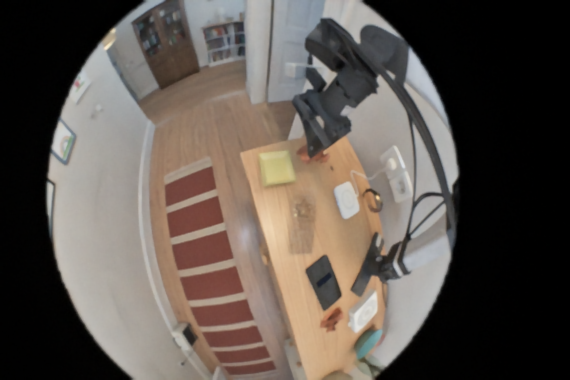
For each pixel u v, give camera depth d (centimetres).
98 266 31.4
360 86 9.4
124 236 71.2
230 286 100.2
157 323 60.6
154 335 47.1
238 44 164.1
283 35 67.3
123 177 83.5
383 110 19.6
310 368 16.3
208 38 131.6
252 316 91.8
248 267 105.5
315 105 17.4
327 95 15.0
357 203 30.9
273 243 29.8
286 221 31.1
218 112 151.4
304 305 25.2
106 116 50.3
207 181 125.5
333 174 34.4
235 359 73.1
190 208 118.6
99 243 40.0
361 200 32.2
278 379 57.2
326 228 30.4
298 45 79.1
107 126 55.0
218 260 106.4
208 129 143.7
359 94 10.5
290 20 49.7
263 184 31.5
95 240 36.5
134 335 27.8
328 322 21.3
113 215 63.3
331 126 16.9
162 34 71.4
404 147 16.5
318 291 25.3
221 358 72.7
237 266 105.7
